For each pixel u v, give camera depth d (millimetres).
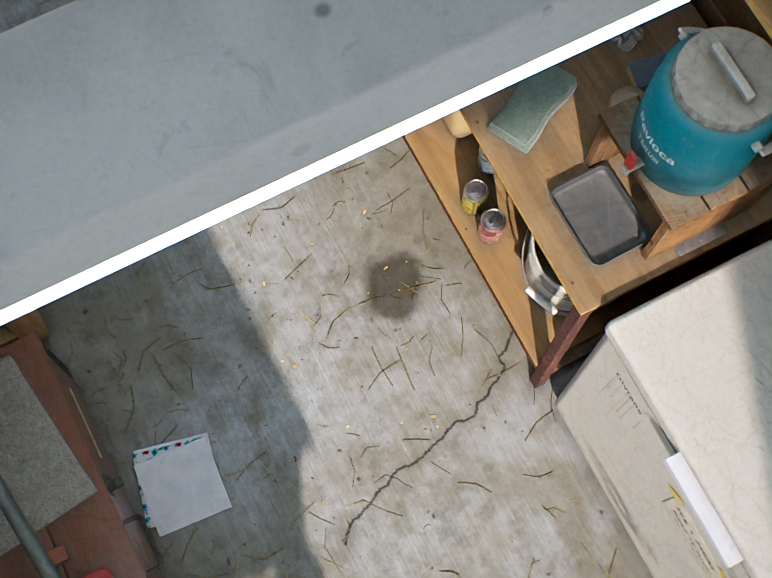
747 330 2558
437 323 3442
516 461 3329
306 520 3283
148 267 3492
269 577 3239
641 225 2669
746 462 2477
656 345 2549
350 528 3277
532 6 571
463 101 629
